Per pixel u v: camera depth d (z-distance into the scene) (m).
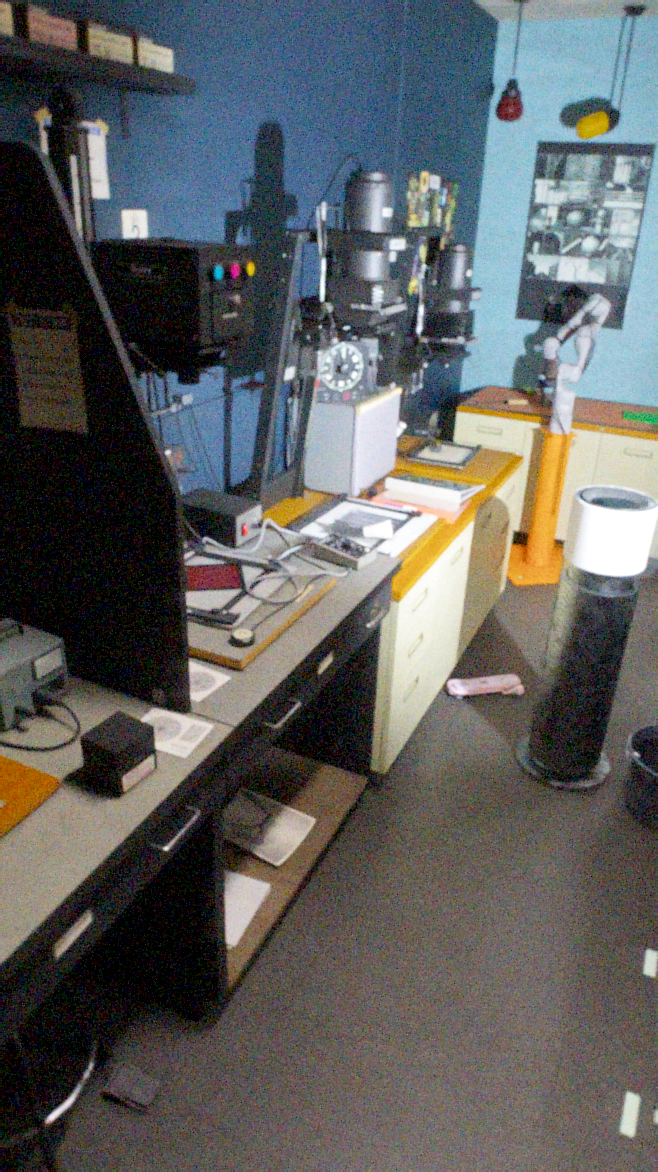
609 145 4.073
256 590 1.829
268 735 1.617
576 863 2.315
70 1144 1.571
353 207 2.134
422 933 2.072
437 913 2.133
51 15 1.465
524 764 2.688
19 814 1.174
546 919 2.127
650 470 3.978
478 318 4.696
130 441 1.265
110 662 1.486
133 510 1.318
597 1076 1.739
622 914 2.151
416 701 2.656
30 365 1.291
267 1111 1.647
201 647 1.612
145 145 1.910
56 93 1.502
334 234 2.166
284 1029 1.815
